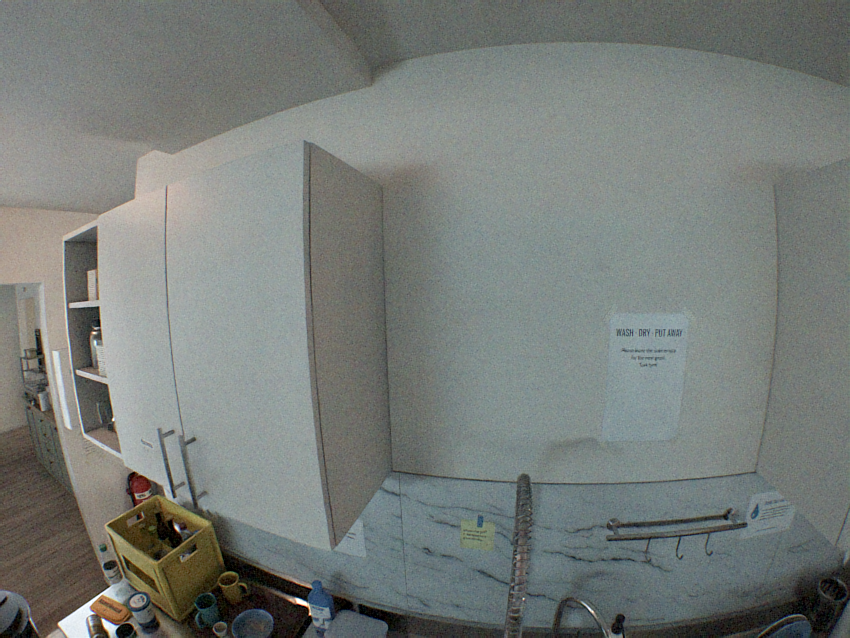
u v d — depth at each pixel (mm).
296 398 569
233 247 579
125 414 750
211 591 1012
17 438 3167
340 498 635
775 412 602
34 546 1573
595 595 796
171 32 474
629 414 750
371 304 800
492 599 879
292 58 668
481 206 801
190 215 606
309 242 557
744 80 577
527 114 749
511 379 820
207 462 658
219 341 608
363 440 748
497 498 847
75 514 2173
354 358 715
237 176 565
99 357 844
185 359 644
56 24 310
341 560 1005
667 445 728
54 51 366
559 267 768
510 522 843
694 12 484
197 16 458
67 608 1225
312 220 558
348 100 862
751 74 567
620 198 714
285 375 571
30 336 3873
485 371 835
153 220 643
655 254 704
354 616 925
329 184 607
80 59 428
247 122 947
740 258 641
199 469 670
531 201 770
